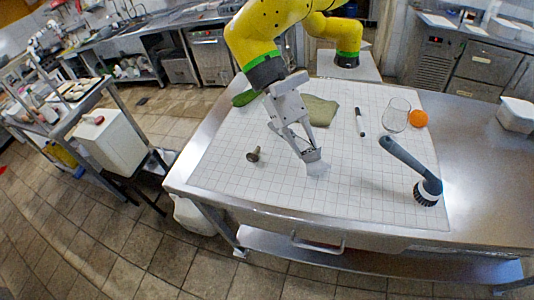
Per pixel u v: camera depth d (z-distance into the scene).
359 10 3.833
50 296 1.064
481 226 0.391
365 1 3.672
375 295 0.984
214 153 0.671
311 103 0.752
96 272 1.209
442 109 0.679
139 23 2.551
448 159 0.537
